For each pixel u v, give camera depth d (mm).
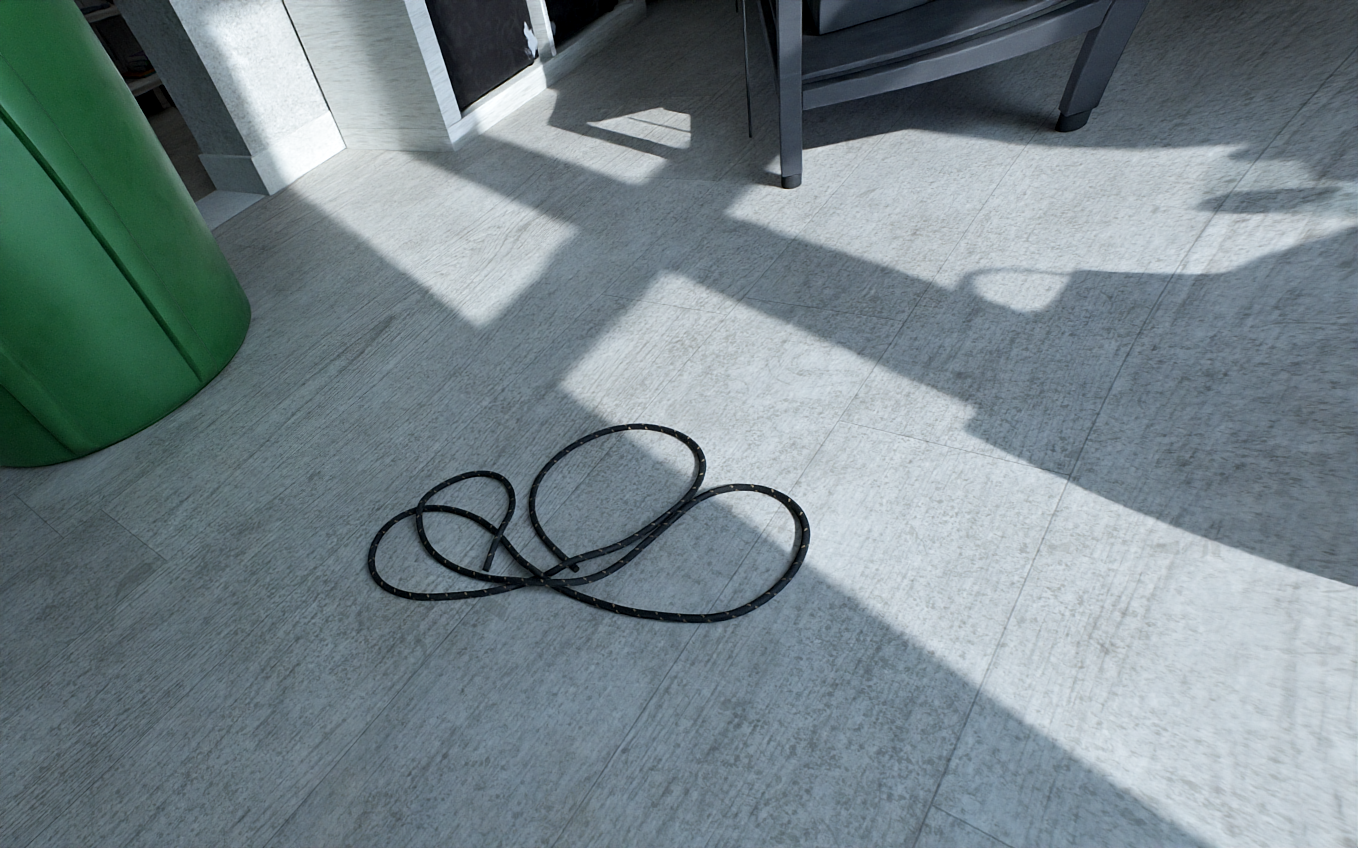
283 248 1441
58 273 907
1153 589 523
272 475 906
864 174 1043
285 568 778
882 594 573
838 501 648
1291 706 465
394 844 535
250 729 642
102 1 2837
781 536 637
